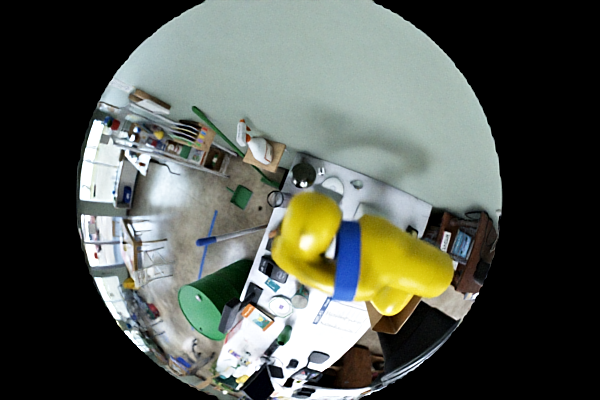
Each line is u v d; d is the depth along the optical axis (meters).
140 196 2.779
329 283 0.175
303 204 0.188
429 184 0.421
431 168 0.324
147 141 0.978
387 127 0.283
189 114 0.749
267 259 0.786
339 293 0.168
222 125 0.803
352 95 0.241
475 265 0.215
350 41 0.126
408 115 0.210
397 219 0.653
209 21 0.112
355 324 0.656
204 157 1.919
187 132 0.929
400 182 0.566
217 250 1.996
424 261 0.145
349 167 0.709
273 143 0.786
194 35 0.145
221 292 1.108
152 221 2.536
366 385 0.548
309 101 0.321
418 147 0.281
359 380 0.688
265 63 0.230
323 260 0.212
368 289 0.160
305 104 0.340
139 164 1.521
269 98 0.367
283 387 0.569
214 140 1.521
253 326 0.818
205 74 0.302
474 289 0.179
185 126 0.877
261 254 0.830
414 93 0.155
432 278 0.135
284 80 0.271
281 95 0.335
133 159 1.727
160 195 2.471
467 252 0.415
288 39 0.157
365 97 0.230
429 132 0.212
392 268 0.154
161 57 0.198
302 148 0.722
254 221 1.863
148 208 2.612
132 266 1.657
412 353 0.380
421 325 0.599
